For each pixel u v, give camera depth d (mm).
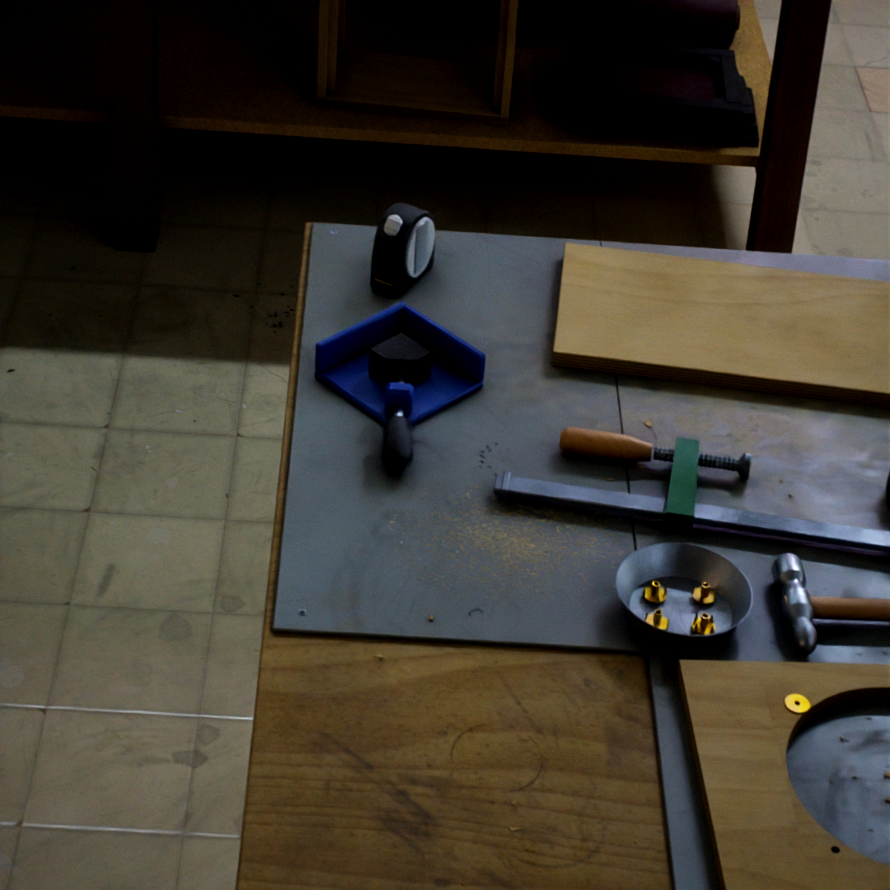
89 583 2975
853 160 4152
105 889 2531
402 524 1746
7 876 2536
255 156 3993
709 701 1581
